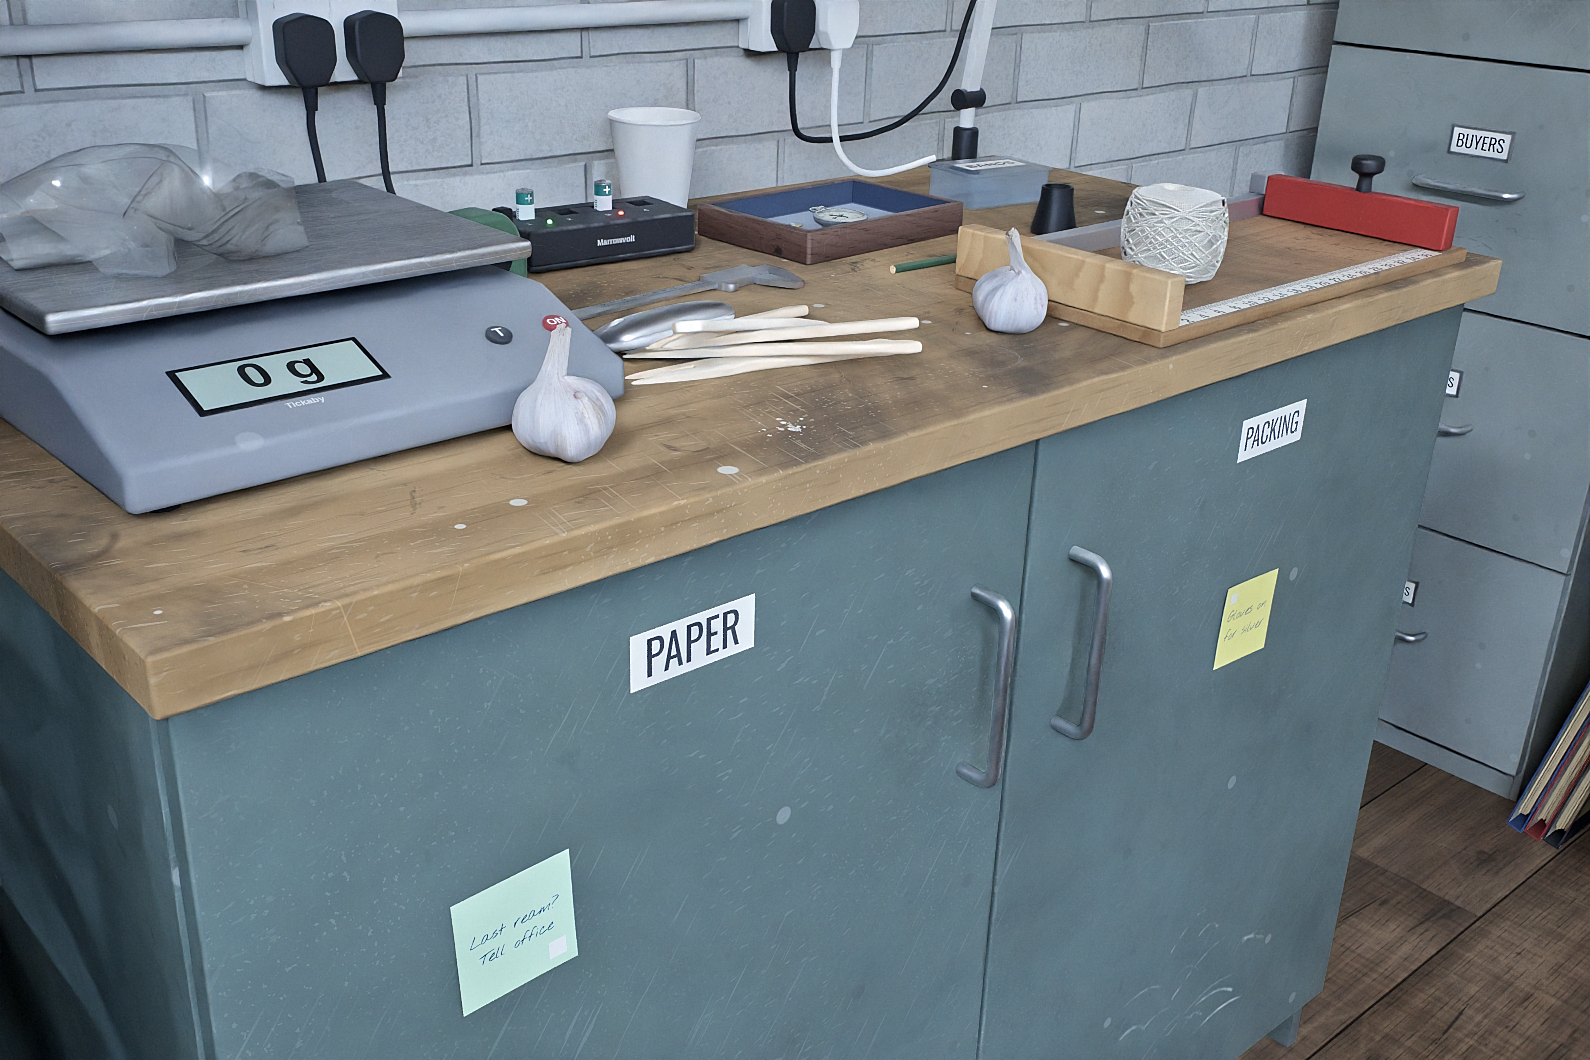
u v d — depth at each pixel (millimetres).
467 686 800
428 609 744
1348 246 1375
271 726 731
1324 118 2193
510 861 859
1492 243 2064
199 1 1197
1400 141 2121
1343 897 2035
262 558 748
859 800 1055
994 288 1117
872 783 1059
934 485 1001
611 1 1437
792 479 882
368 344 888
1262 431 1256
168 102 1205
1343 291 1261
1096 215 1519
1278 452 1285
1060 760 1212
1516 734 2209
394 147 1340
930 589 1033
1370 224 1402
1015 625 1112
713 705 928
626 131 1379
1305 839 1574
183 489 779
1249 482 1269
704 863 969
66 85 1154
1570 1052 1787
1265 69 2166
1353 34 2134
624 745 889
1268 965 1612
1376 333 1332
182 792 711
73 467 808
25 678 861
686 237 1318
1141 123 2020
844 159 1614
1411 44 2079
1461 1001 1859
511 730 829
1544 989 1885
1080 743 1224
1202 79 2077
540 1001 910
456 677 794
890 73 1698
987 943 1233
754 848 997
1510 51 1989
